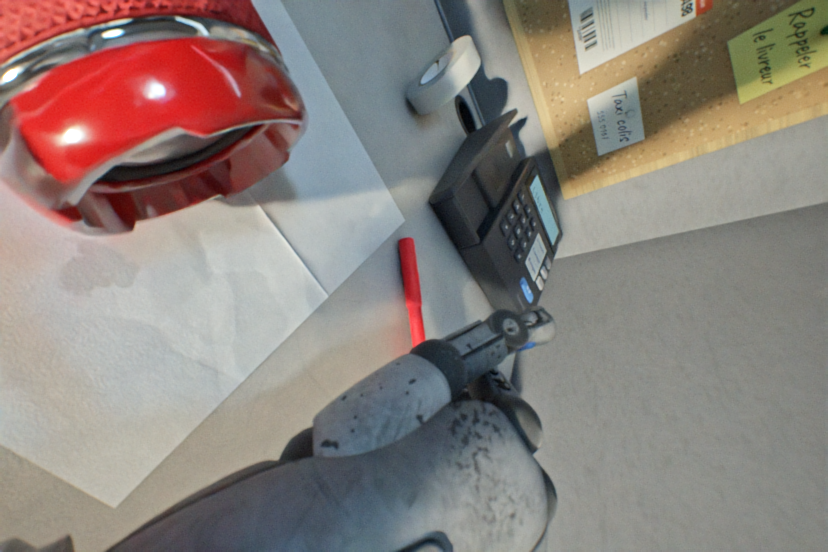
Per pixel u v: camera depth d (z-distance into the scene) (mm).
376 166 213
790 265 304
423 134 286
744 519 176
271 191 141
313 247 153
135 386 90
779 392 220
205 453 100
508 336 86
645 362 291
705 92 339
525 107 440
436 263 254
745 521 176
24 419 73
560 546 206
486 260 282
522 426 63
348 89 206
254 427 114
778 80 310
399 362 71
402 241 207
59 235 84
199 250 111
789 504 173
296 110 74
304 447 55
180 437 96
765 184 367
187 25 51
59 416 77
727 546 171
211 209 118
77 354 82
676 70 340
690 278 354
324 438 53
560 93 401
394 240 212
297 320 137
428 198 267
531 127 451
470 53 231
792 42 293
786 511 171
